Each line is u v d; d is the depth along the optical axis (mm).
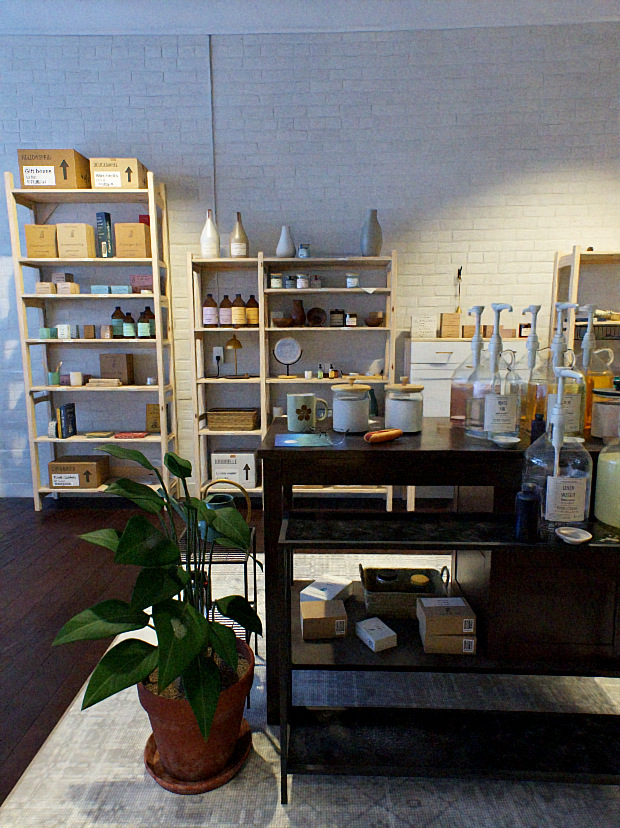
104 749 1633
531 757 1466
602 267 3712
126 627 1354
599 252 3402
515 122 3591
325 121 3622
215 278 3787
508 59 3538
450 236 3711
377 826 1380
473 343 1845
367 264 3679
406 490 3926
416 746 1500
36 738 1689
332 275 3772
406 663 1687
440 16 3476
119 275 3813
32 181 3458
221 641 1381
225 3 3458
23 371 3623
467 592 1945
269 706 1704
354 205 3696
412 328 3659
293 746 1500
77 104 3653
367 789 1485
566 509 1369
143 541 1289
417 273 3751
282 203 3710
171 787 1452
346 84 3585
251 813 1417
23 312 3569
